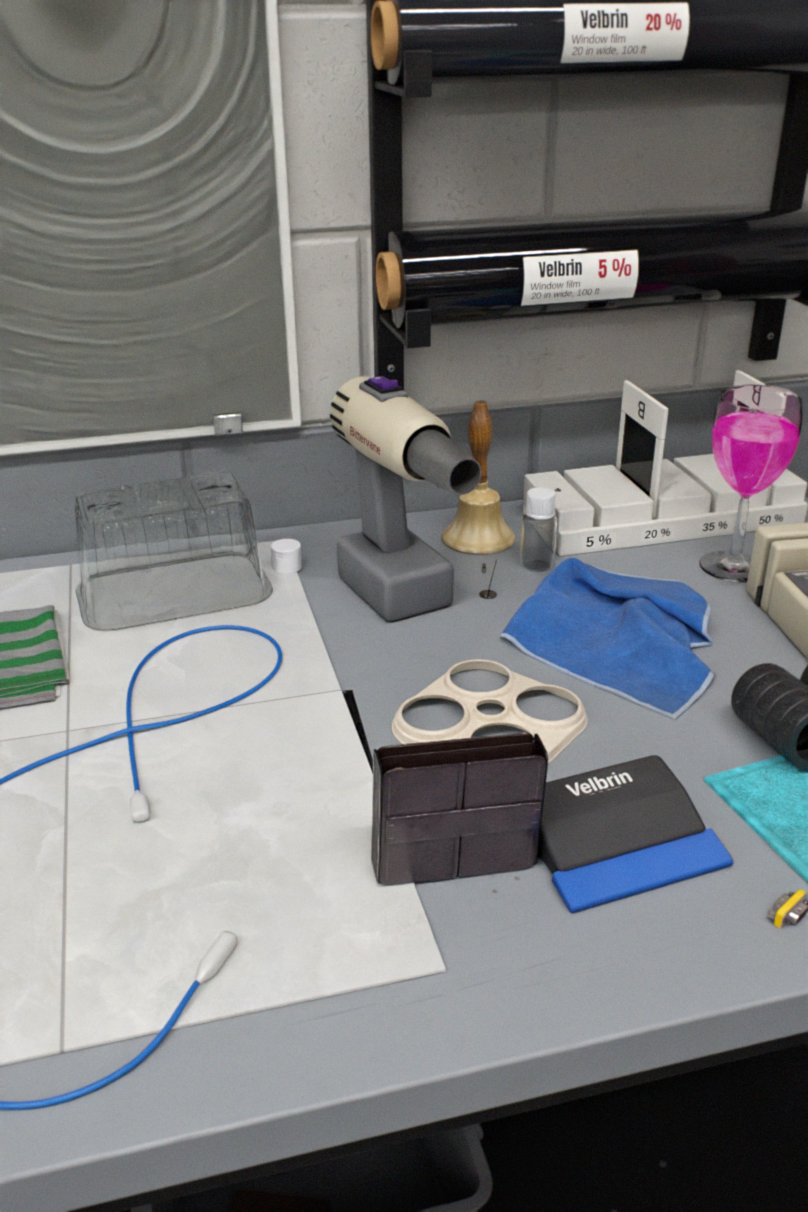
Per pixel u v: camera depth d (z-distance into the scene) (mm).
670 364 1280
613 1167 1285
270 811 806
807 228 1120
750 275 1116
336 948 690
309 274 1123
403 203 1113
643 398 1178
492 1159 1295
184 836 783
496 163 1117
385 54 949
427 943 693
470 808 717
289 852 768
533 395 1254
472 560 1169
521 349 1223
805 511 1231
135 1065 616
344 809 808
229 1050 628
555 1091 644
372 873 749
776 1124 1332
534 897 732
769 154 1187
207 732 893
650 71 1014
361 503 1085
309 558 1176
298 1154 611
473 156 1108
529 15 951
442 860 734
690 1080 1387
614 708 925
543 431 1280
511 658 996
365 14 1020
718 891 736
